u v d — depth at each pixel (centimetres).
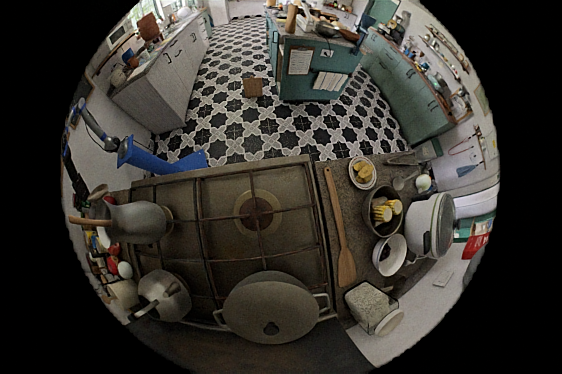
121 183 75.9
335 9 161.5
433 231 22.2
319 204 39.4
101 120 45.7
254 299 20.0
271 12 89.7
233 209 37.8
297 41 77.1
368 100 174.8
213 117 145.8
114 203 29.3
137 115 90.9
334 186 39.0
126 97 63.8
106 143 32.3
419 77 96.4
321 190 39.8
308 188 41.2
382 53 139.6
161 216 29.3
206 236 35.1
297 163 39.9
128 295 14.4
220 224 36.5
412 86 115.1
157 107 95.7
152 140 127.6
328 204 38.8
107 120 53.7
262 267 34.0
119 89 51.1
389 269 29.3
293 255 35.6
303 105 158.3
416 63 93.1
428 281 21.2
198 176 39.0
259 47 195.8
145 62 58.7
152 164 68.8
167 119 117.6
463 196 58.7
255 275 25.7
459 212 81.1
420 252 26.6
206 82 162.5
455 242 25.8
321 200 39.7
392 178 42.8
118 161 44.8
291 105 156.9
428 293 15.5
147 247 30.9
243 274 32.9
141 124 105.6
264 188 40.3
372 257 32.1
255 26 234.9
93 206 22.5
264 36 213.4
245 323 17.5
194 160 129.0
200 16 113.3
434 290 14.1
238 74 169.0
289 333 17.1
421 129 123.5
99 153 48.3
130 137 49.1
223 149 135.8
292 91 135.1
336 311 28.9
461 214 76.0
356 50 76.7
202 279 31.0
